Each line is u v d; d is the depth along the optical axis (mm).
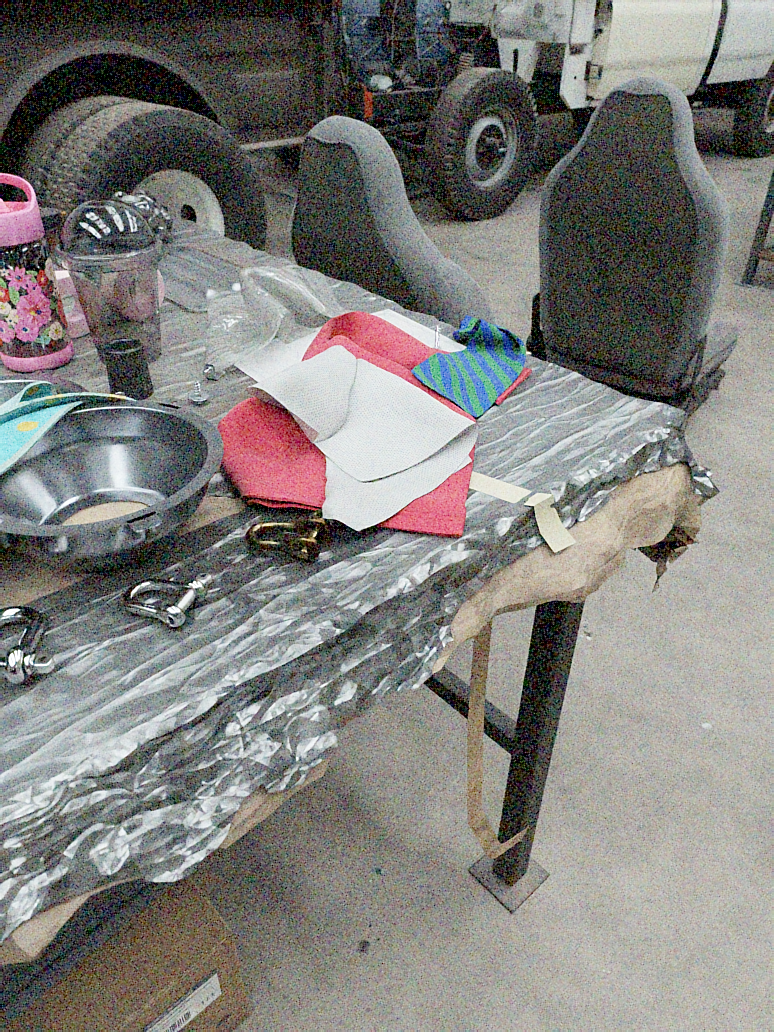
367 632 496
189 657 448
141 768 404
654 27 4547
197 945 872
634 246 2012
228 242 1169
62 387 702
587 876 1174
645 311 2119
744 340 2980
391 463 608
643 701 1464
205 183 2747
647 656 1562
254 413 633
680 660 1554
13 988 824
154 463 590
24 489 554
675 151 1811
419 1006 1022
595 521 632
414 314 921
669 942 1094
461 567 538
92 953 864
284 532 552
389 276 1437
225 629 468
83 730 404
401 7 4081
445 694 1086
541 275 2275
